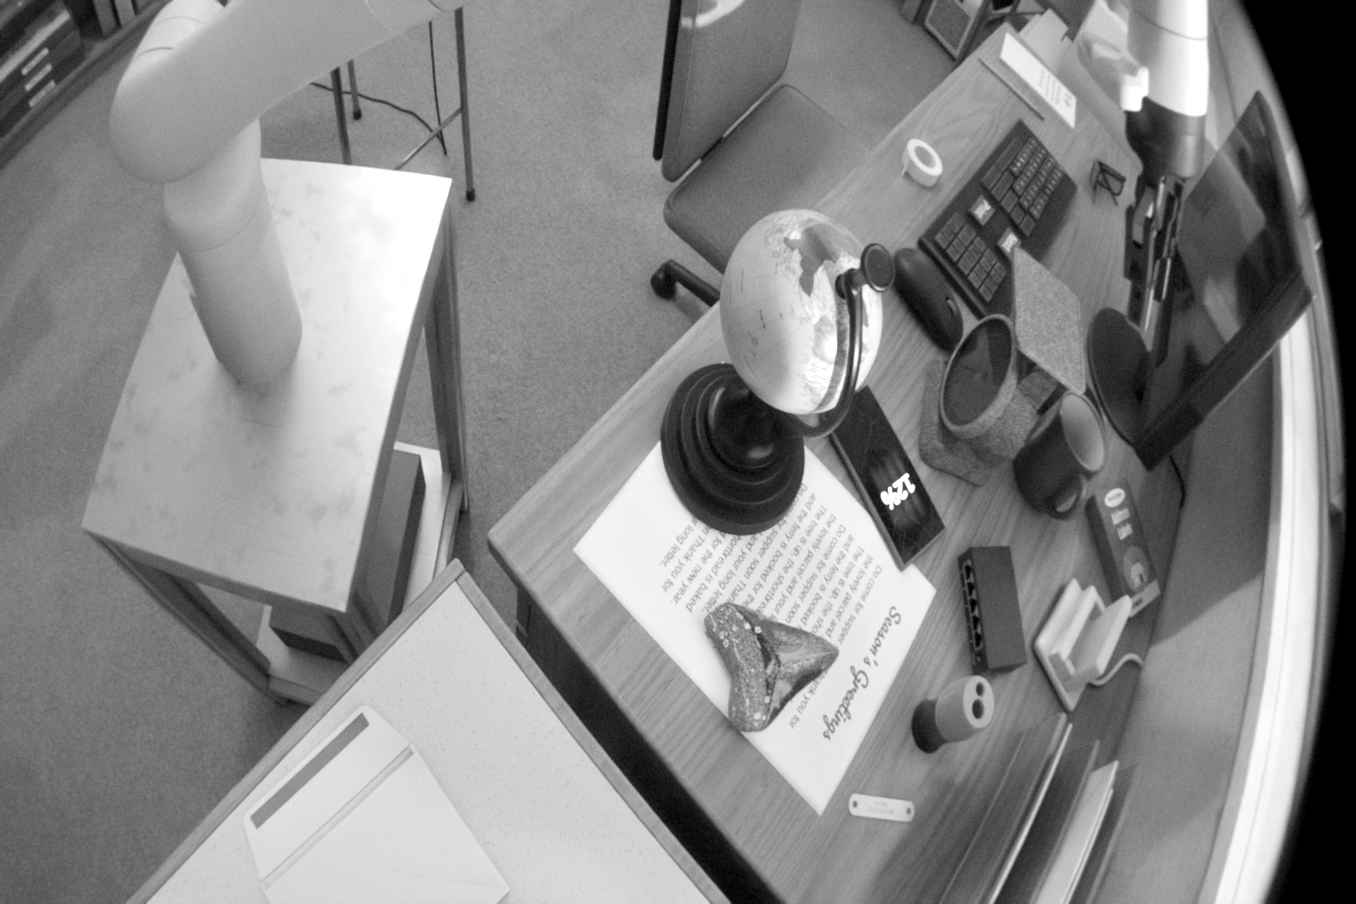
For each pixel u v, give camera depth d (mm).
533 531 591
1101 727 578
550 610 570
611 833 503
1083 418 621
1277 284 353
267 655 1099
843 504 633
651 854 500
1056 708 582
